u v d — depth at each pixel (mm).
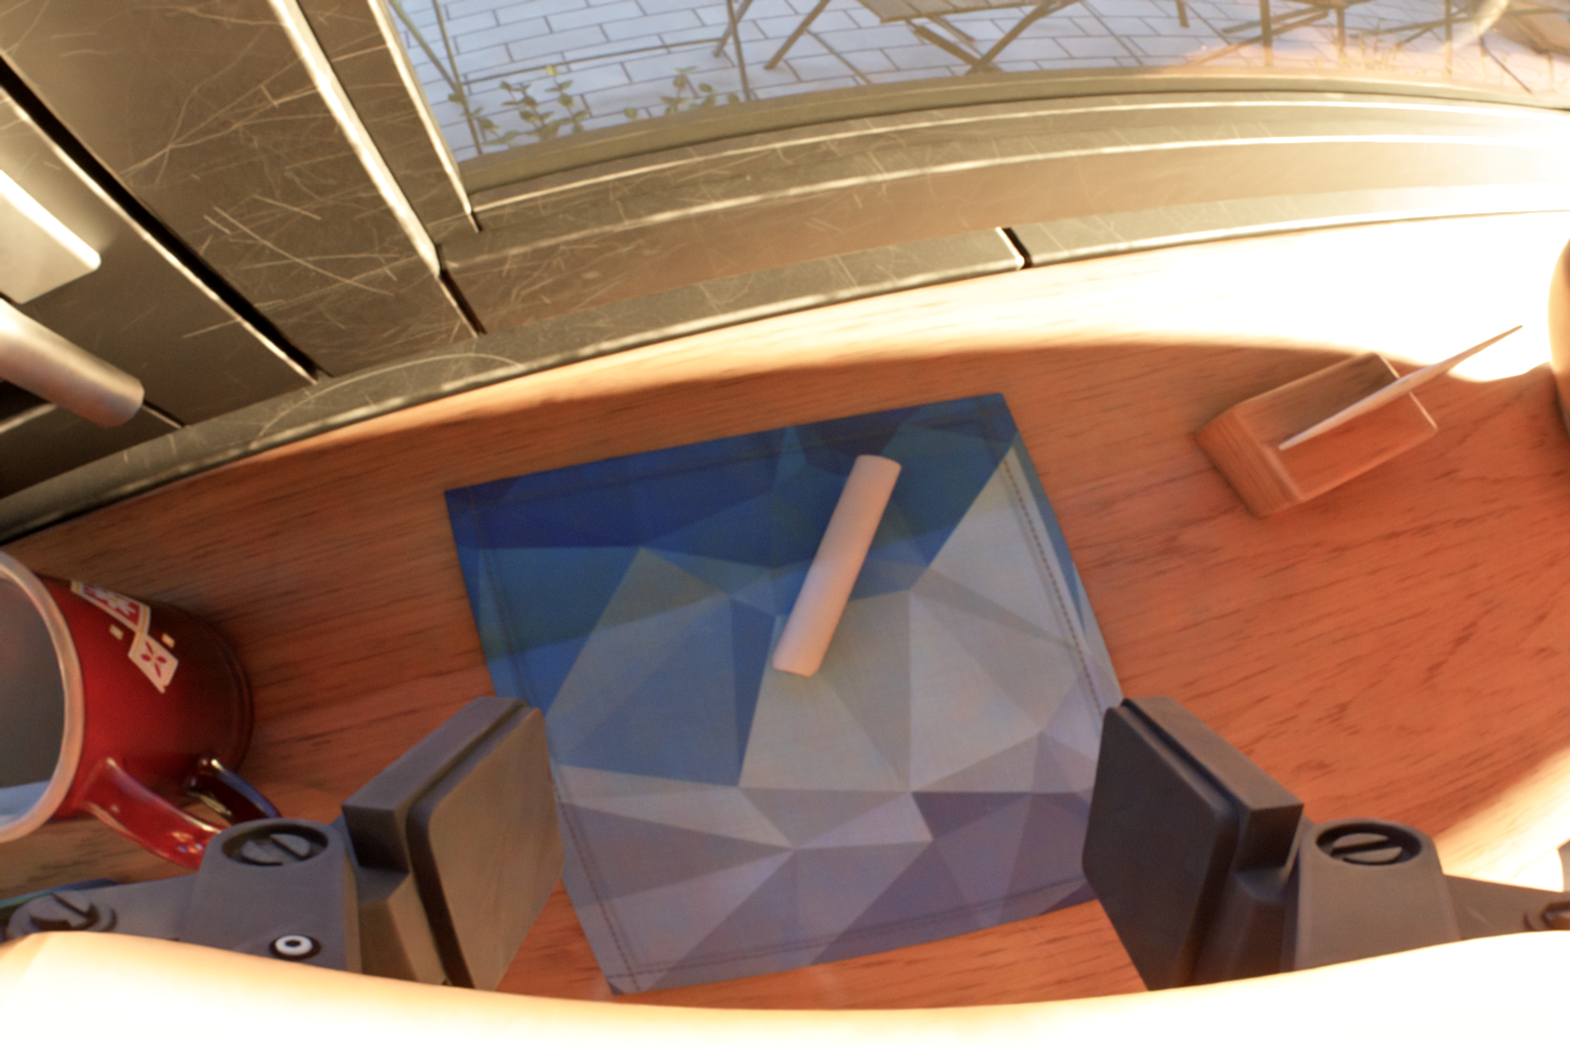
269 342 209
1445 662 262
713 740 245
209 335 193
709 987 227
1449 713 257
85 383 141
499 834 89
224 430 264
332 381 270
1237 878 68
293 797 235
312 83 122
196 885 54
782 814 240
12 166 104
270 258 172
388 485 262
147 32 90
